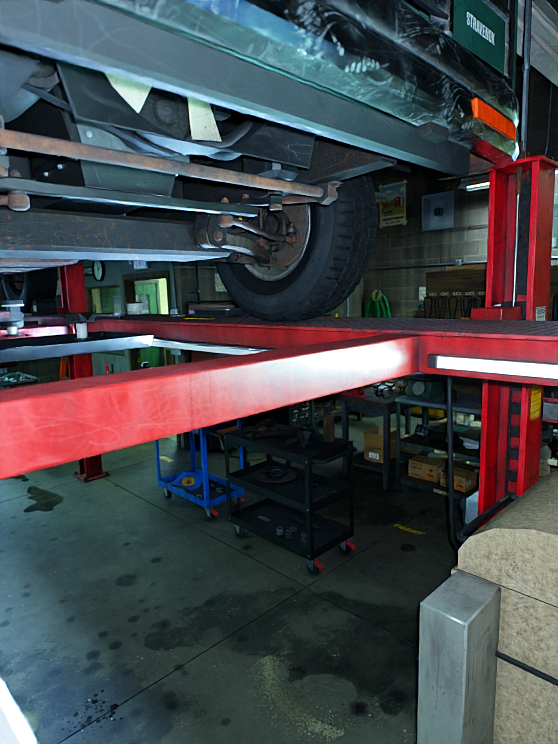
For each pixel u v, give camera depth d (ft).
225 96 2.272
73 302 16.167
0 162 2.789
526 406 6.285
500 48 4.302
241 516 12.934
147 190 3.976
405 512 13.818
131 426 2.544
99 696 7.737
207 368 2.888
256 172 4.137
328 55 2.420
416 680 7.862
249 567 11.303
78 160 3.571
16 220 3.774
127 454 19.695
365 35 2.584
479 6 3.972
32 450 2.211
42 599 10.310
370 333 4.831
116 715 7.372
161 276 19.658
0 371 24.331
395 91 2.857
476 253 22.279
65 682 8.040
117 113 2.698
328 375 3.616
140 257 4.984
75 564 11.646
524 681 4.462
